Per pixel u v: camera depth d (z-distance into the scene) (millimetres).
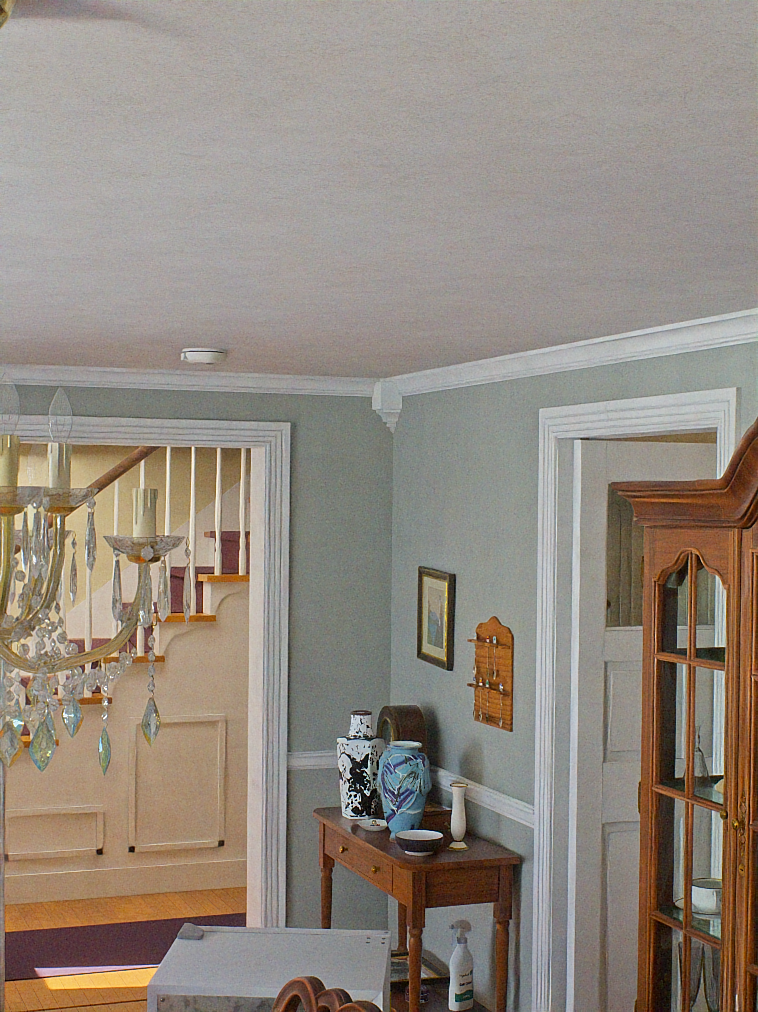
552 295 3426
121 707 7296
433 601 5487
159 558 1707
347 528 5840
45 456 8138
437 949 5469
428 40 1535
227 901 7222
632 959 4705
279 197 2346
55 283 3314
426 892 4745
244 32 1514
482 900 4811
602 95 1735
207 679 7441
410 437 5741
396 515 5864
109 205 2422
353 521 5848
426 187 2260
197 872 7420
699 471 4760
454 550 5362
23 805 7140
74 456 8191
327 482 5810
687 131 1897
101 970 6113
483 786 5112
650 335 4099
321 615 5807
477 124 1877
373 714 5884
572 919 4635
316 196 2336
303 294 3456
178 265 3043
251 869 5846
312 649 5796
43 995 5811
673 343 4031
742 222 2506
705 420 3901
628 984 4701
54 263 3030
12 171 2173
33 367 5356
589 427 4459
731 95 1726
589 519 4633
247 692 7512
